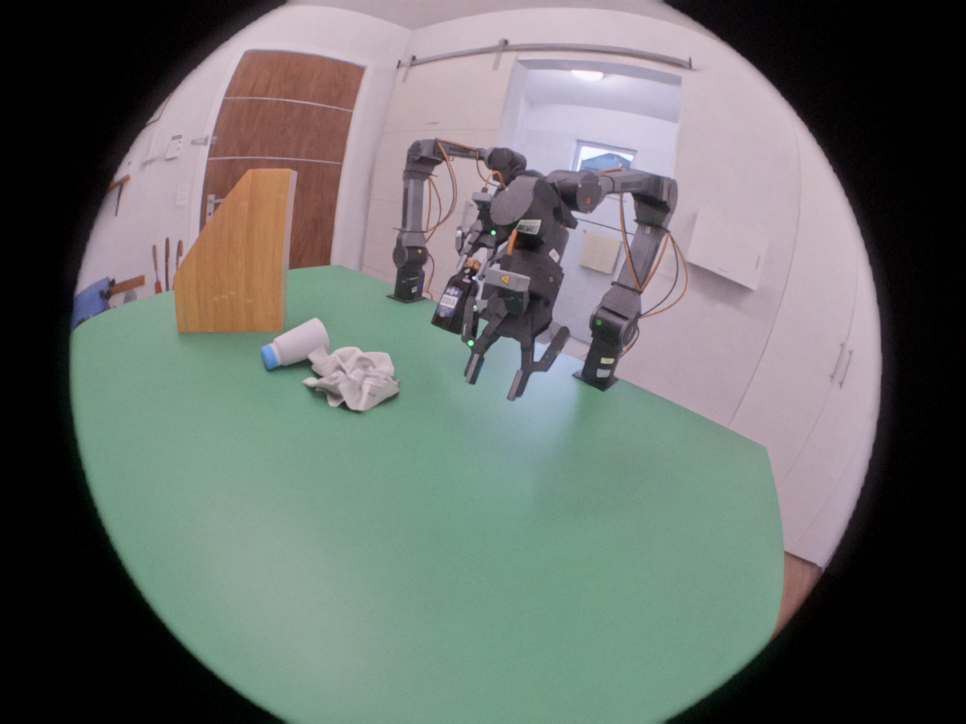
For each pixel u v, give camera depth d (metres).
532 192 0.341
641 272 0.592
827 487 0.933
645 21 0.882
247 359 0.498
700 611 0.228
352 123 1.880
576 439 0.490
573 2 0.996
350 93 1.734
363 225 2.398
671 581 0.270
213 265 0.499
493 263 0.624
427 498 0.340
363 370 0.539
